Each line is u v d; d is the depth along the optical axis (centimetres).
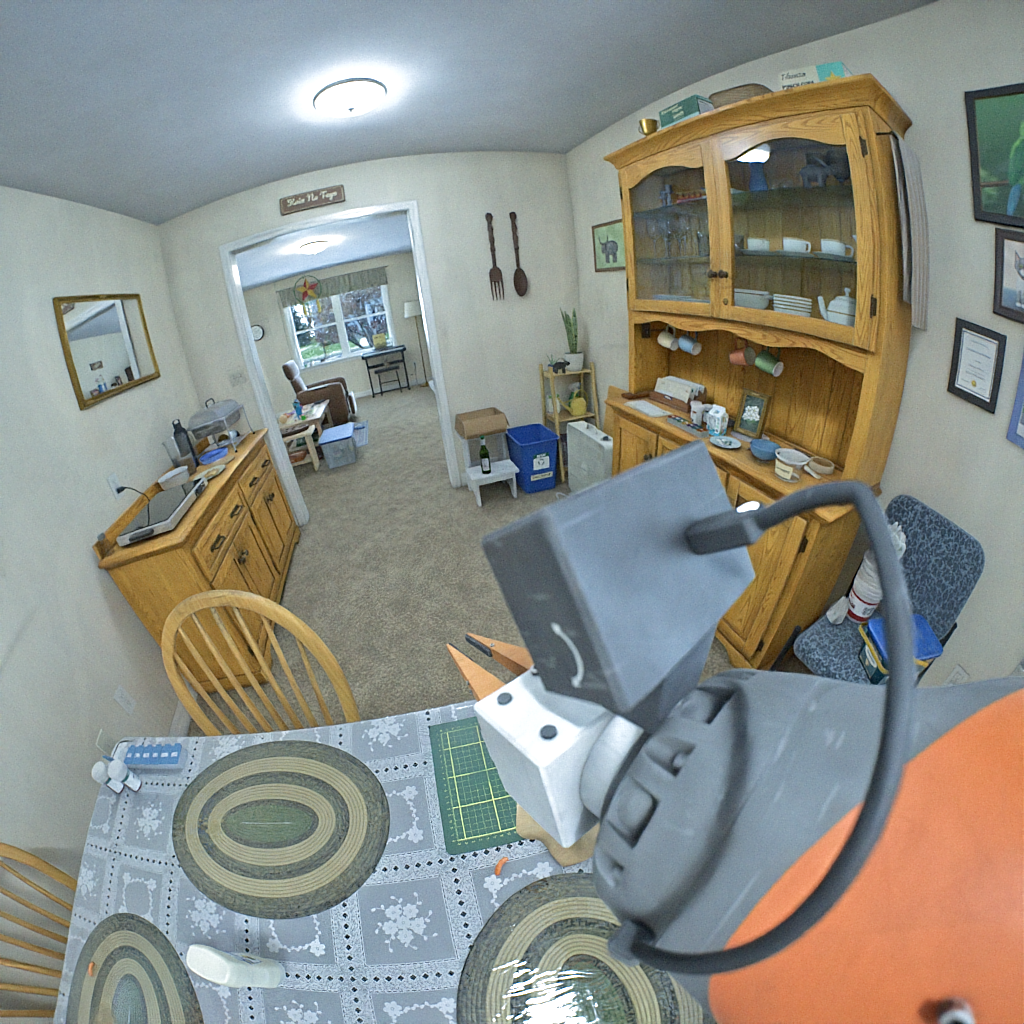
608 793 10.2
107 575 113.9
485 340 258.7
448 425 281.4
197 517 129.2
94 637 97.8
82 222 83.7
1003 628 42.7
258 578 181.1
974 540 52.2
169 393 183.1
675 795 7.3
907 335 62.5
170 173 103.2
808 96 37.7
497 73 96.6
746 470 111.8
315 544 261.3
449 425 281.6
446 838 43.7
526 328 261.2
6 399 62.4
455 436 288.6
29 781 44.0
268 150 125.6
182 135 78.5
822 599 117.1
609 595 7.4
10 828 28.5
